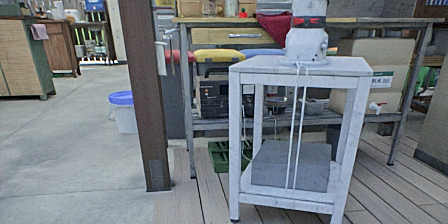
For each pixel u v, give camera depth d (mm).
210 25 1389
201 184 1688
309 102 1733
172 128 2330
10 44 3279
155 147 1521
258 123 1546
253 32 1401
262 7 3816
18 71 3412
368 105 1703
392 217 1399
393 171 1835
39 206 1506
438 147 1825
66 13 6193
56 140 2359
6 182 1735
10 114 3039
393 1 1818
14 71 3406
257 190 1285
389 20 1461
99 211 1465
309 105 1695
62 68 4999
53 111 3141
